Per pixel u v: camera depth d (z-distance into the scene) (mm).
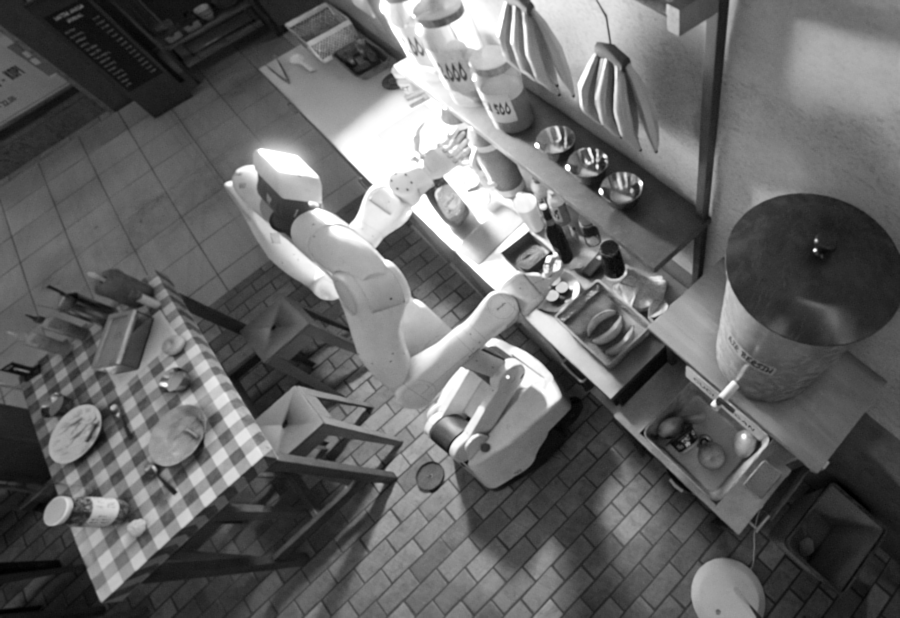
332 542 1792
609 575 1767
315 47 1630
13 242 2405
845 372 881
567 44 804
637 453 1953
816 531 1831
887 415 978
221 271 2305
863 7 412
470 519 1840
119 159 2663
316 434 1534
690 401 1306
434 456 1937
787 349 580
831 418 845
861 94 483
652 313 1189
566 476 1913
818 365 637
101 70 2467
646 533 1828
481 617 1701
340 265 660
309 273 947
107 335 1262
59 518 961
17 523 1775
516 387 1601
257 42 3123
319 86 1588
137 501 1137
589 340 1201
